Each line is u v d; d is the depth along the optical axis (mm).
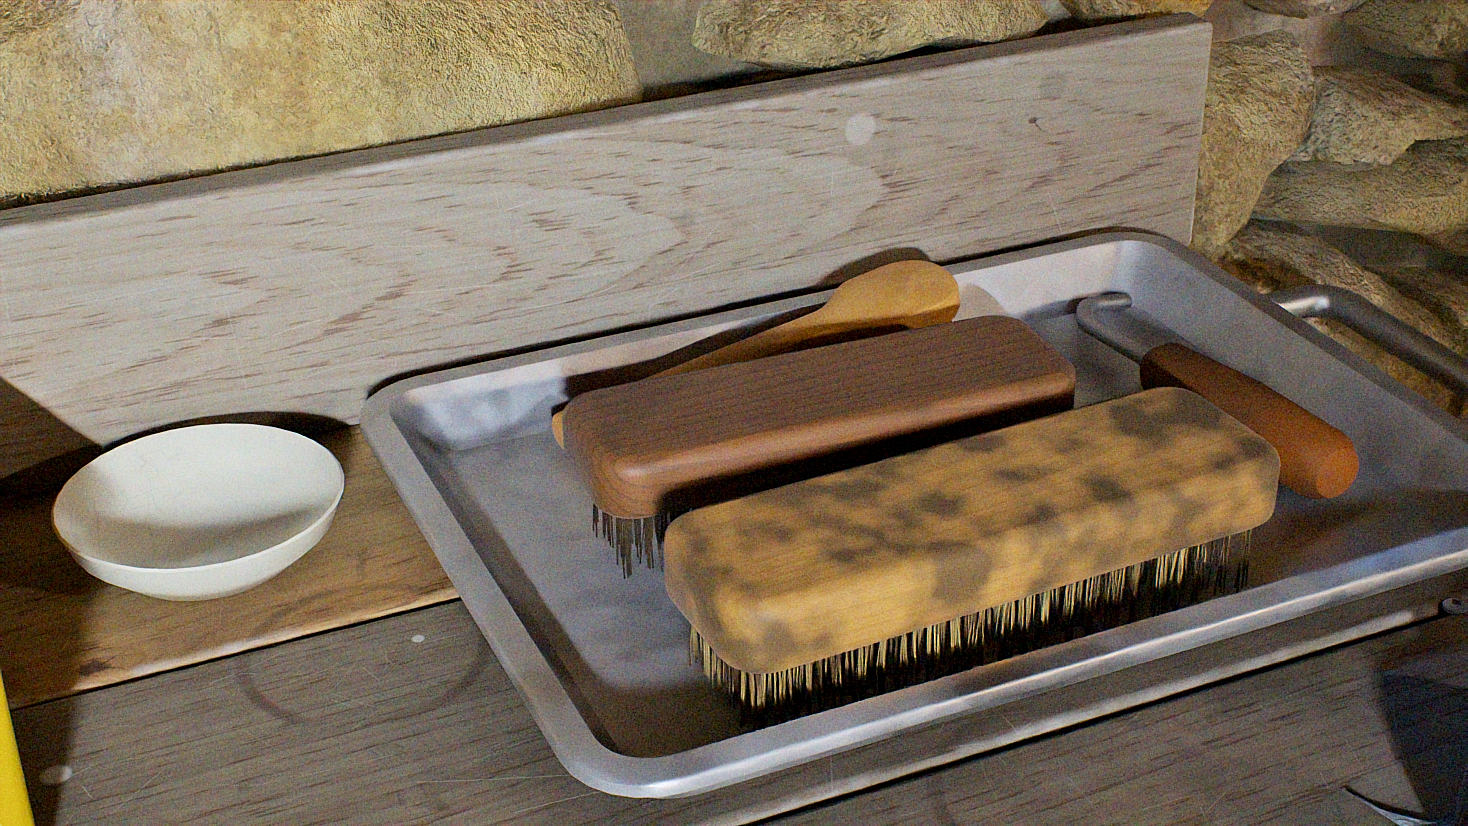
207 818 572
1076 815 568
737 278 804
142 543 691
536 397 753
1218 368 732
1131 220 872
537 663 591
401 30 750
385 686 624
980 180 831
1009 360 695
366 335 750
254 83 734
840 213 810
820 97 784
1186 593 654
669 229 782
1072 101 832
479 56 767
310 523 691
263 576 659
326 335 743
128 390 721
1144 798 573
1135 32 834
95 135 737
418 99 757
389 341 754
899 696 574
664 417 664
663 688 614
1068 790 577
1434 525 687
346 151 752
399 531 701
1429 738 595
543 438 747
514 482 720
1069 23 941
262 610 661
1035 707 610
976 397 676
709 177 779
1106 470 623
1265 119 938
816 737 559
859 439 665
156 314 713
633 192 769
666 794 546
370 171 723
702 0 861
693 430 656
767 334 757
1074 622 641
